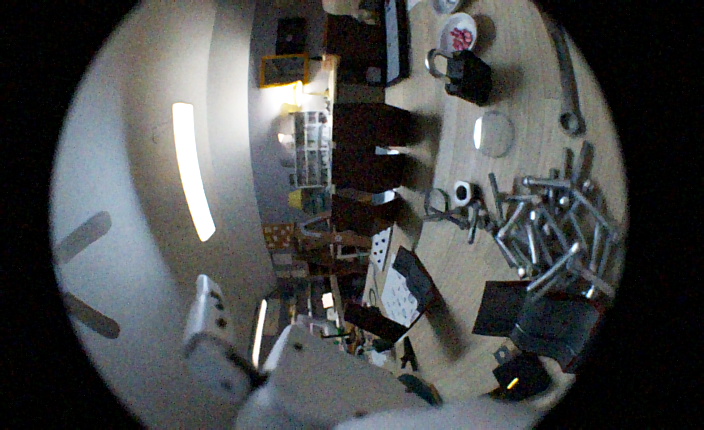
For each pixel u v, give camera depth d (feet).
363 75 6.490
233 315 6.518
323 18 4.712
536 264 0.208
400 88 0.976
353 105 0.851
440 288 0.746
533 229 0.206
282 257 10.438
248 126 6.817
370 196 4.690
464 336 0.505
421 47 0.616
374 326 0.726
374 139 0.877
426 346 0.771
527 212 0.305
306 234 3.765
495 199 0.392
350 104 0.857
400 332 0.634
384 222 1.185
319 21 4.786
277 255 10.317
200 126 4.743
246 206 8.114
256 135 7.095
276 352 0.179
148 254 2.478
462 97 0.405
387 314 1.446
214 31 3.179
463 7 0.223
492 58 0.269
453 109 0.568
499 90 0.308
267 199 8.630
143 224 2.411
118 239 1.537
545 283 0.180
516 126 0.295
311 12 4.434
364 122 0.864
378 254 1.666
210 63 3.983
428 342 0.762
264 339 7.645
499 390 0.191
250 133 6.991
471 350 0.435
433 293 0.763
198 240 4.982
